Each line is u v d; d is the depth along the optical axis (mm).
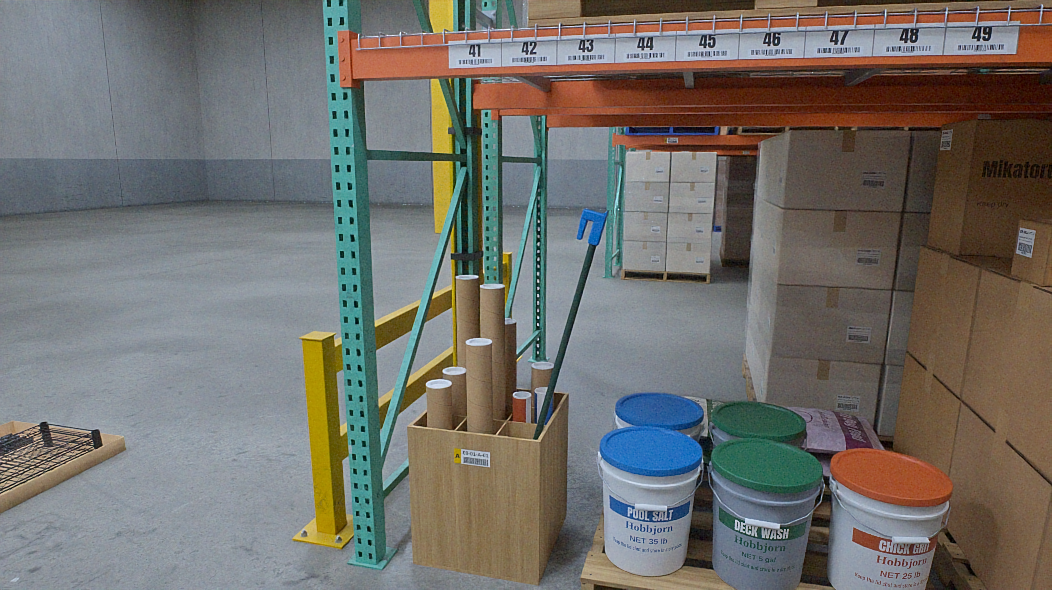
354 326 1945
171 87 21273
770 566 1762
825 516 2225
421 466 2045
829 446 2365
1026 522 1617
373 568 2101
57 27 17277
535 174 4102
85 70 18191
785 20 1483
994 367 1855
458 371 2214
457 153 2783
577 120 3978
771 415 2188
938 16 1403
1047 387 1567
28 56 16564
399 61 1740
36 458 2670
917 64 1447
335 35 1771
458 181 2758
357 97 1829
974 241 2211
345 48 1765
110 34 18894
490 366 1991
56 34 17265
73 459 2839
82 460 2732
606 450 1899
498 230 3206
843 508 1729
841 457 1862
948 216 2332
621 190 8415
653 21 1596
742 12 1539
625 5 1838
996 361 1844
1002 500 1754
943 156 2399
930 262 2427
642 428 2062
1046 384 1572
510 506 1992
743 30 1509
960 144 2255
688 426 2111
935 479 1734
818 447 2373
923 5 1440
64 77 17586
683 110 2866
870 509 1671
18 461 2554
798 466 1814
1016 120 2107
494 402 2135
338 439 2264
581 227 1821
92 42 18340
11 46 16118
